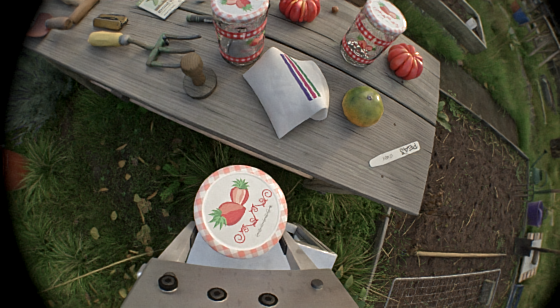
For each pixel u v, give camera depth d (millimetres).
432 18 1560
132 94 318
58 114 791
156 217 883
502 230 1275
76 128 793
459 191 1194
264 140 360
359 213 1067
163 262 77
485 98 1598
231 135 350
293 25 407
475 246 1173
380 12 291
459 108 1315
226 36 272
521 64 2165
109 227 808
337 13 440
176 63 344
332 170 377
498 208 1282
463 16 1563
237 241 159
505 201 1348
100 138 846
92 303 645
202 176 948
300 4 359
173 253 114
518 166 1470
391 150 410
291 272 94
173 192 836
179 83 341
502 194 1335
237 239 160
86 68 296
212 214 162
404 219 1060
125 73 318
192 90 328
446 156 1201
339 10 443
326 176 373
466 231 1170
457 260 1104
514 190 1406
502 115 1659
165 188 902
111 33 289
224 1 236
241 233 164
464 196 1200
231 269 87
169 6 345
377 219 1058
